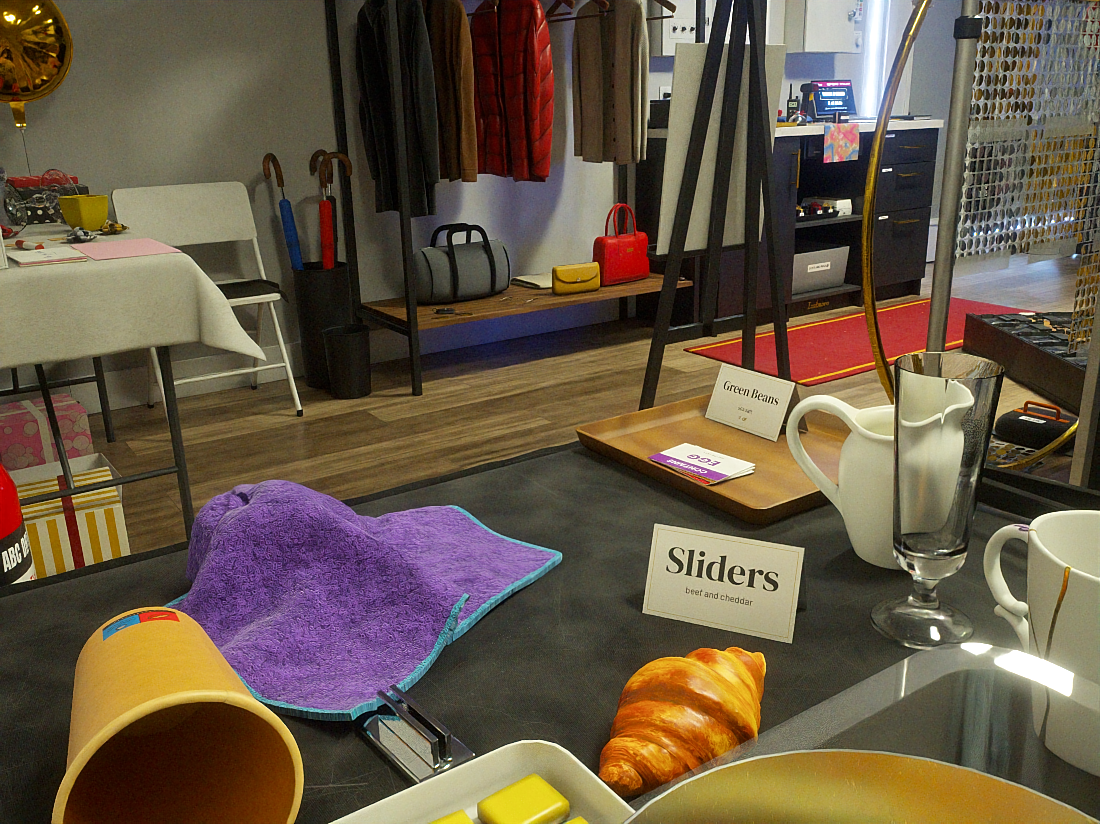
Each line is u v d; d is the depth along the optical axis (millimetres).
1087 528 472
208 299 2108
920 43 5581
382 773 449
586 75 4125
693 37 4507
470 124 3477
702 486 726
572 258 4530
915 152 4829
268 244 3704
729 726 436
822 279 4790
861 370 3759
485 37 3820
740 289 4364
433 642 536
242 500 594
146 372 3550
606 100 4114
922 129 4817
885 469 599
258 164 3611
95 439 3206
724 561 567
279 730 379
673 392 3570
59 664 544
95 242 2305
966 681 509
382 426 3269
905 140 4763
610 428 882
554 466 820
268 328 3784
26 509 2248
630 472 803
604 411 3372
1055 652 430
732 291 4339
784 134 4258
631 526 702
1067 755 441
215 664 412
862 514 618
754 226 2813
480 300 3937
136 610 472
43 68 2927
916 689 503
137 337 2083
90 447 2878
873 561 632
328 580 561
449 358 4114
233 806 418
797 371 3769
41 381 2257
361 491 2725
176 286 2103
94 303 2013
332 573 563
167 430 3279
